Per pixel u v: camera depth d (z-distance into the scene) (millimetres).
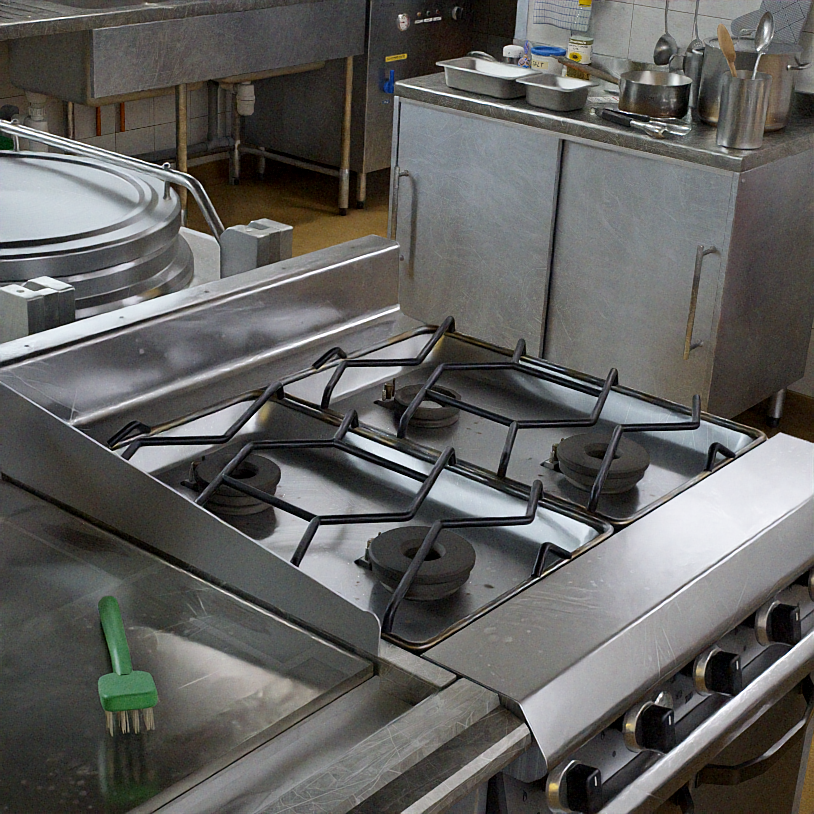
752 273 3986
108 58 5031
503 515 1980
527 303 4284
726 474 2034
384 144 6286
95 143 6030
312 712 1528
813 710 2101
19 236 2411
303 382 2291
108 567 1740
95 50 4980
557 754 1535
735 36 4121
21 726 1458
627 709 1634
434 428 2267
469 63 4387
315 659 1589
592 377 2330
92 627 1623
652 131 3876
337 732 1526
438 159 4344
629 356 4148
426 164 4376
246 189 6526
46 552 1763
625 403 2301
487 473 2005
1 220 2465
